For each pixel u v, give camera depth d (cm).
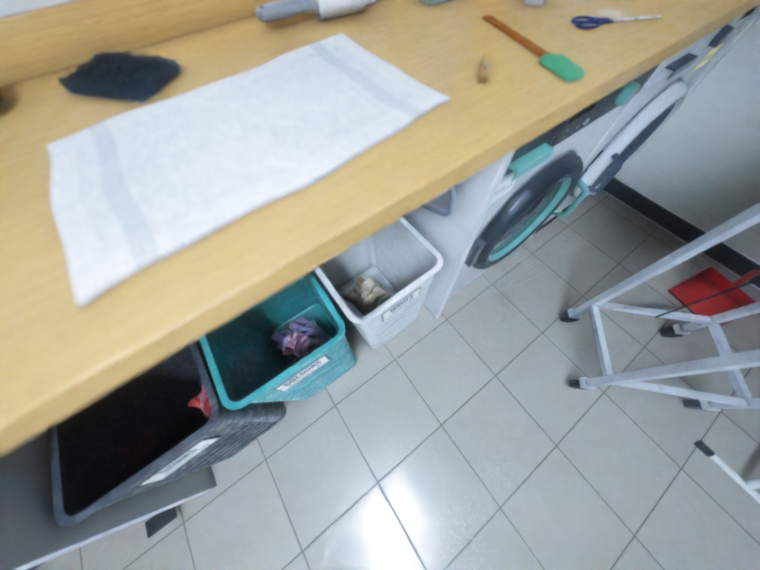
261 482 90.3
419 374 105.8
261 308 100.3
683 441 93.0
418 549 81.3
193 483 82.0
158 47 49.2
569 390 101.7
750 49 90.4
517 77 41.0
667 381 102.4
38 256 26.6
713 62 92.7
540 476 89.2
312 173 30.8
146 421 75.0
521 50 45.2
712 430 94.3
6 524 44.1
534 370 105.5
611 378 83.4
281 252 26.1
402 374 106.0
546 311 117.3
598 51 44.3
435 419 98.1
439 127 35.3
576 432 95.0
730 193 112.0
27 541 45.1
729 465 89.4
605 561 79.1
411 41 47.8
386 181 30.6
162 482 64.8
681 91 82.9
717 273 118.1
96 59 43.5
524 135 36.5
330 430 97.2
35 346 22.1
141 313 23.3
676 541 80.8
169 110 38.0
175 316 23.1
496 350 109.7
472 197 53.6
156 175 31.5
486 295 121.7
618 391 101.1
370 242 113.0
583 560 79.3
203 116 37.2
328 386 104.5
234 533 84.1
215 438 63.9
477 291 122.8
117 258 25.6
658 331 111.8
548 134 53.4
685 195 124.0
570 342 110.5
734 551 79.4
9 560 42.3
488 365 106.9
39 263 26.2
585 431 95.1
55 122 38.1
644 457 91.0
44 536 47.2
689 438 93.4
